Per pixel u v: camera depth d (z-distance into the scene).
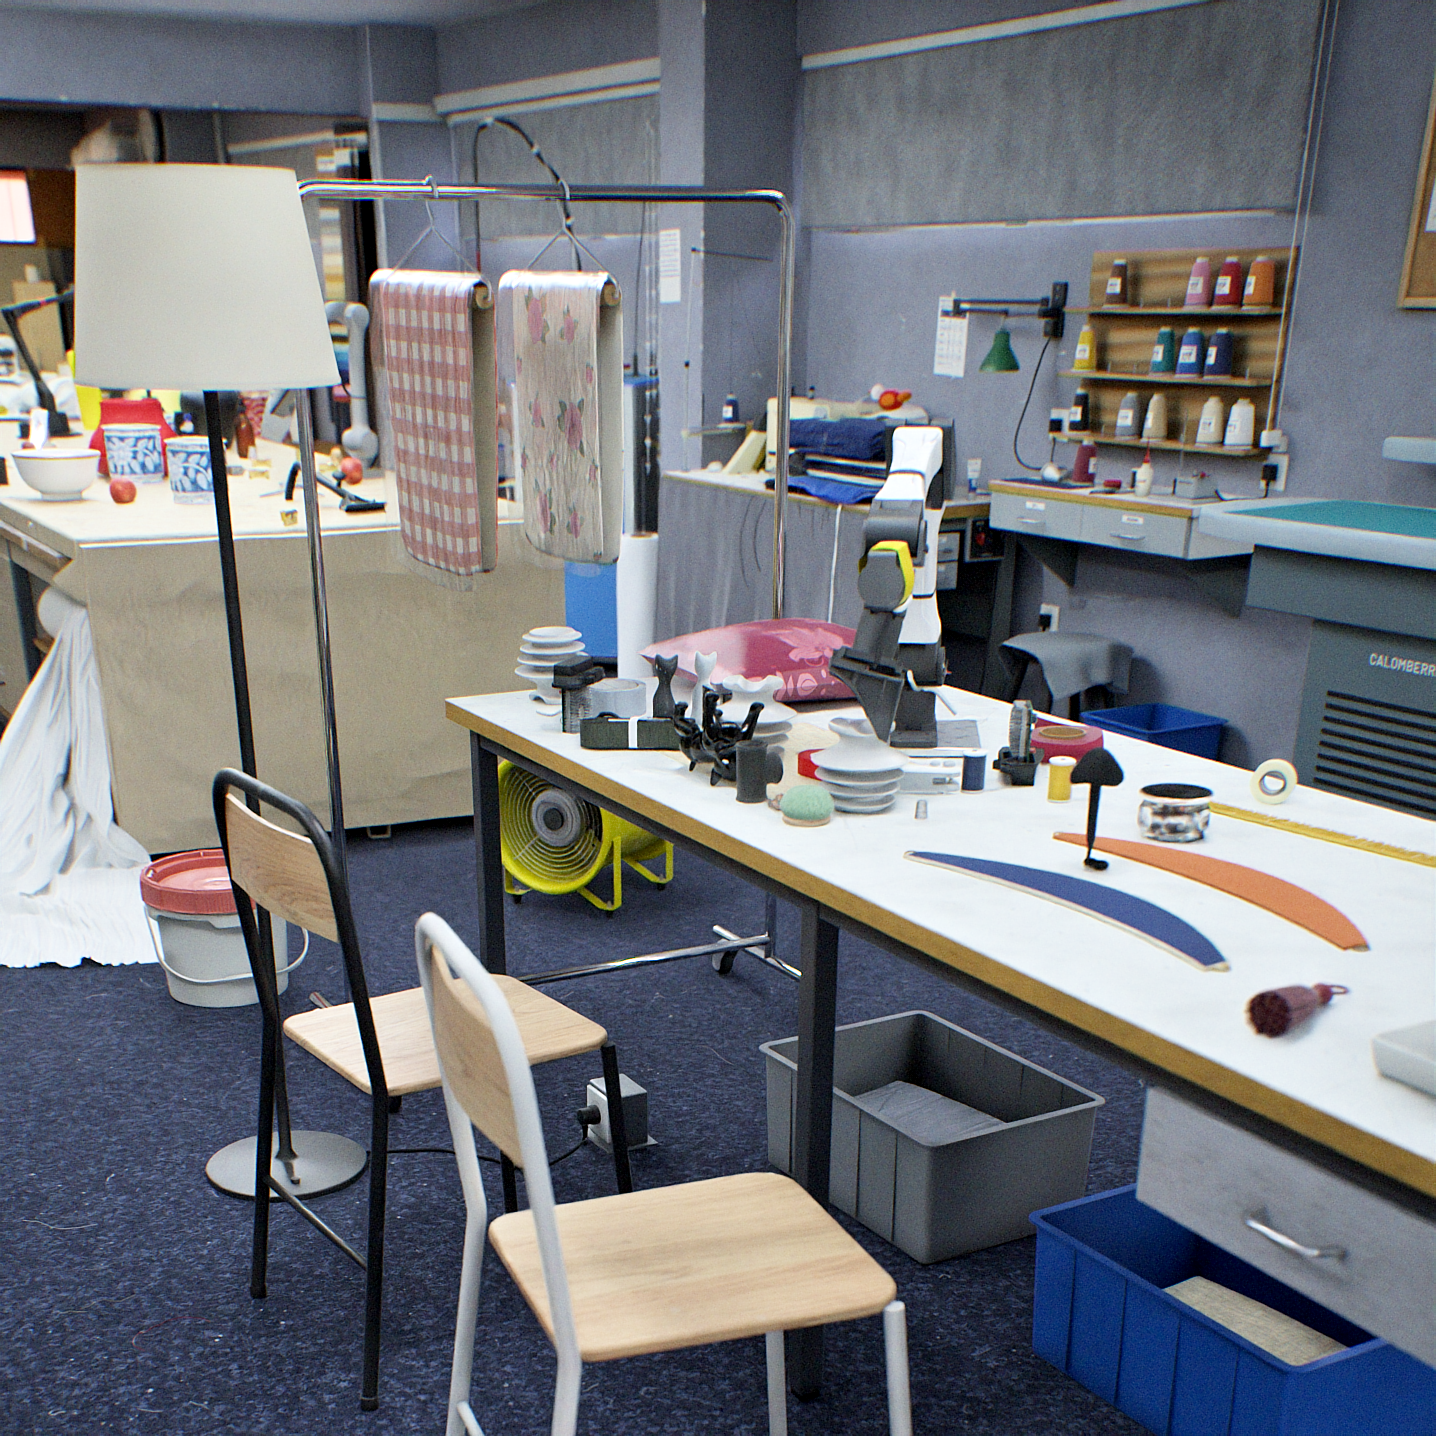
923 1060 3.503
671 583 6.723
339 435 10.883
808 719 3.117
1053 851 2.402
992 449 6.004
